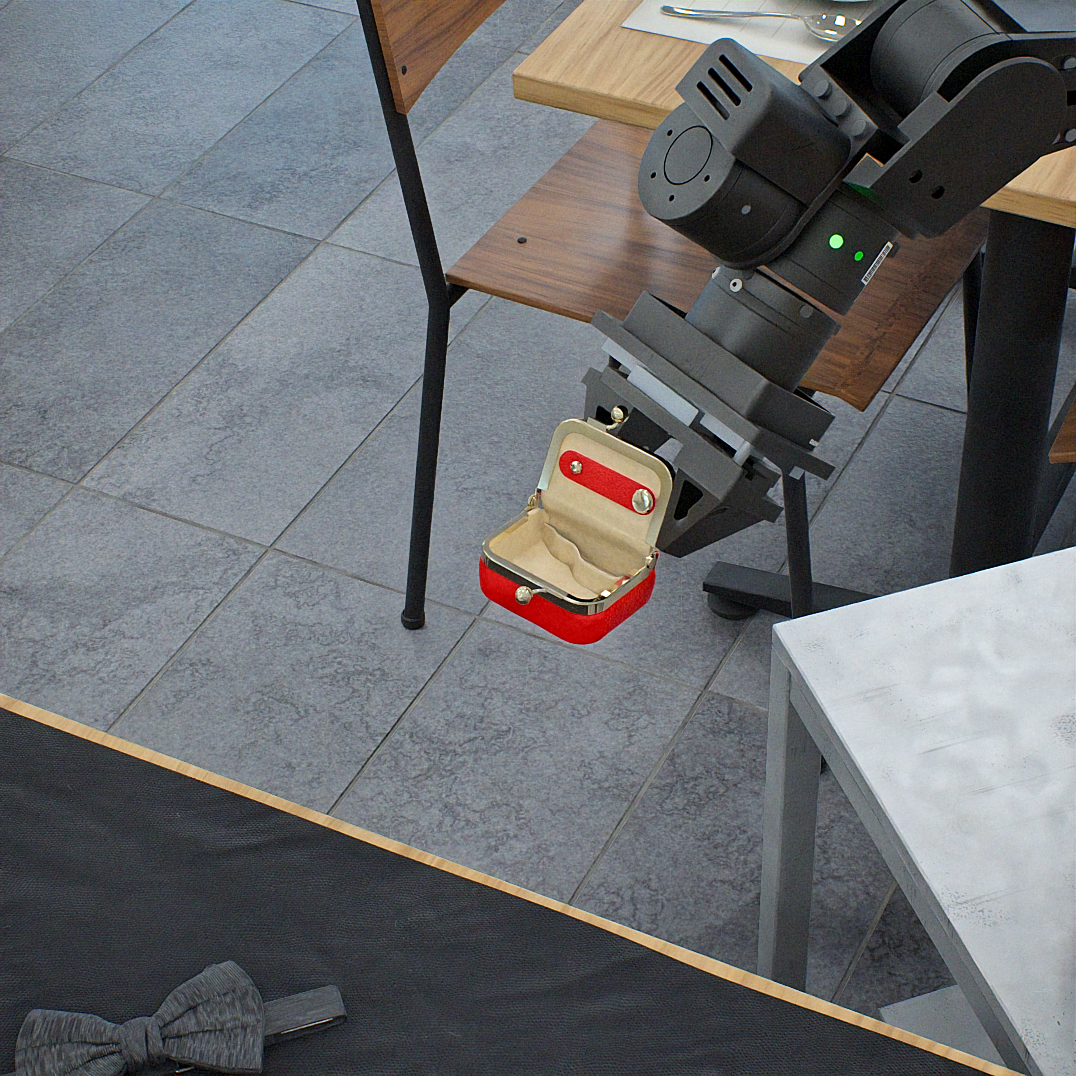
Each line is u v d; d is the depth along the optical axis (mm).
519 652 2414
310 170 3151
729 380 954
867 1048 1114
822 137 914
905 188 925
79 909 1197
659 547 985
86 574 2532
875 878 2164
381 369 2799
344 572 2521
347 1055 1121
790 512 2081
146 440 2709
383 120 3245
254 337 2859
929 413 2697
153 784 1263
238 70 3367
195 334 2868
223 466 2667
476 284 2151
